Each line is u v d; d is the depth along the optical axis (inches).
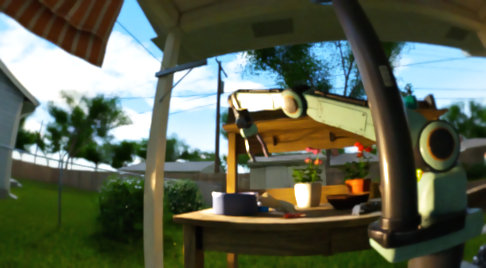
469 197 10.50
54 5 10.84
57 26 12.61
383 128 7.51
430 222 5.14
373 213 16.40
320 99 13.09
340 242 16.84
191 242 21.47
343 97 11.67
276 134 41.64
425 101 31.38
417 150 7.67
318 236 17.85
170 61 53.14
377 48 8.00
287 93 15.09
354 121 11.39
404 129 6.75
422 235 4.76
